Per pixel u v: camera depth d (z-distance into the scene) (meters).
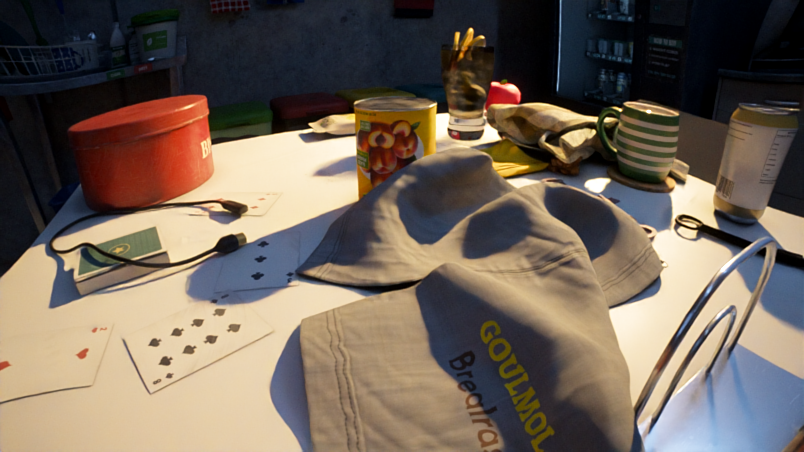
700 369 0.198
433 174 0.360
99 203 0.415
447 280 0.252
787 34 1.383
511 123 0.588
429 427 0.179
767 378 0.181
